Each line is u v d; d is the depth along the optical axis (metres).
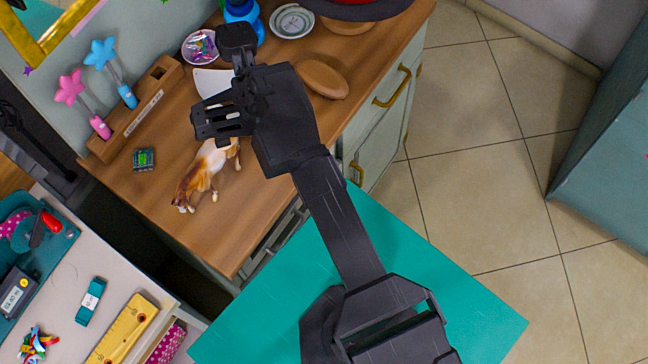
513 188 1.916
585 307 1.741
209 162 0.940
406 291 0.516
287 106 0.572
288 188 1.042
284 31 1.168
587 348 1.687
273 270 0.984
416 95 2.070
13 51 0.764
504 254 1.828
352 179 1.458
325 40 1.166
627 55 1.610
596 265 1.794
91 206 1.310
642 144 1.301
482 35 2.168
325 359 0.876
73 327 0.893
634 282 1.761
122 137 1.067
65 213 0.975
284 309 0.957
